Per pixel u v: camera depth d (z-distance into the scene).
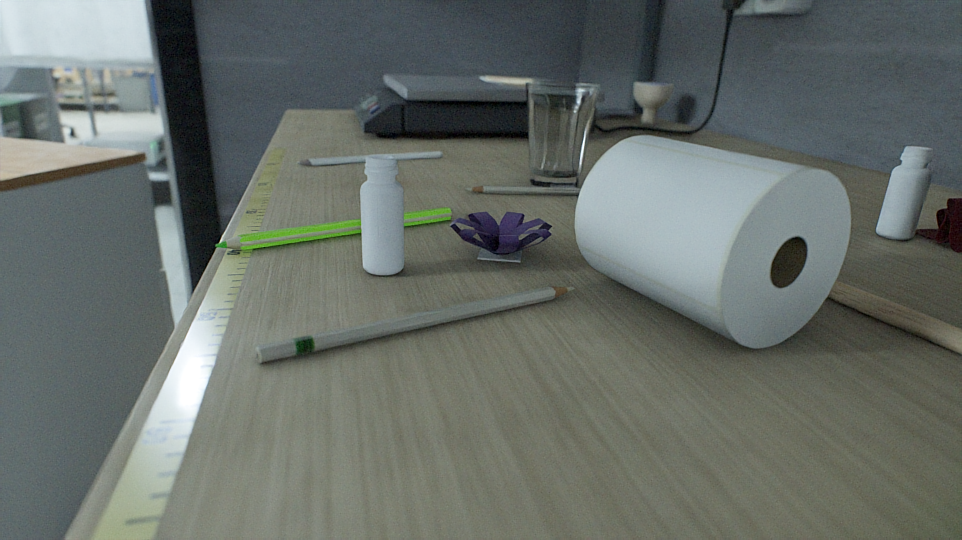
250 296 0.330
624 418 0.234
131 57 3.453
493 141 0.882
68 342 1.209
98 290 1.259
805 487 0.201
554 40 1.619
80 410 1.256
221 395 0.239
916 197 0.459
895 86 0.747
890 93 0.754
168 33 1.399
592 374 0.264
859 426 0.235
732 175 0.275
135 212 1.323
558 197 0.571
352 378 0.254
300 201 0.524
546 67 1.639
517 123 0.898
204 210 1.551
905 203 0.462
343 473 0.199
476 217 0.418
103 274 1.266
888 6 0.751
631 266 0.314
